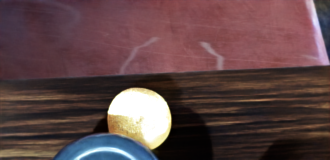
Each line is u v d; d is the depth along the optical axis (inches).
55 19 42.46
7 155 24.24
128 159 21.76
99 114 25.47
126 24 42.67
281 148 25.01
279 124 25.61
